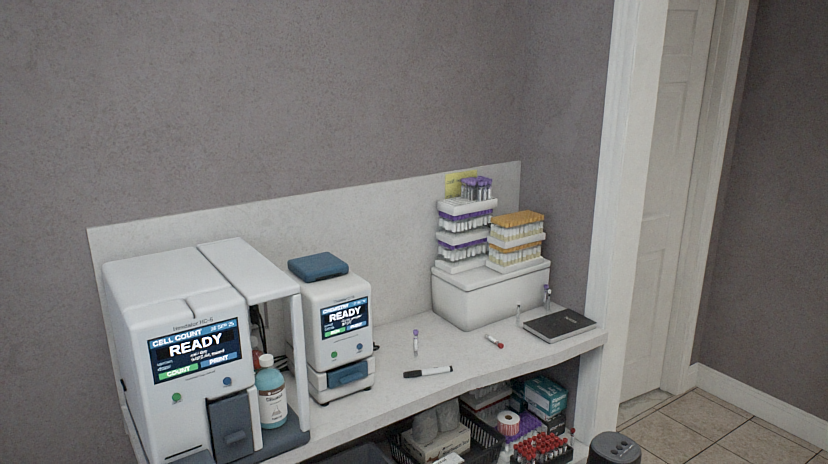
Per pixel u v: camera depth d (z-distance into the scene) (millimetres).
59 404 1384
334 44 1538
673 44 2522
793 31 2523
